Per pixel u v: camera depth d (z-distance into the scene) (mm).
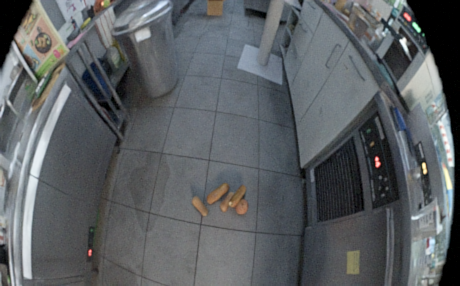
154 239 898
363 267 316
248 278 858
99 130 742
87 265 639
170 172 1031
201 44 1508
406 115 223
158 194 984
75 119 507
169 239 905
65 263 436
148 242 889
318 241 665
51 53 236
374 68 259
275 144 1135
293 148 1136
